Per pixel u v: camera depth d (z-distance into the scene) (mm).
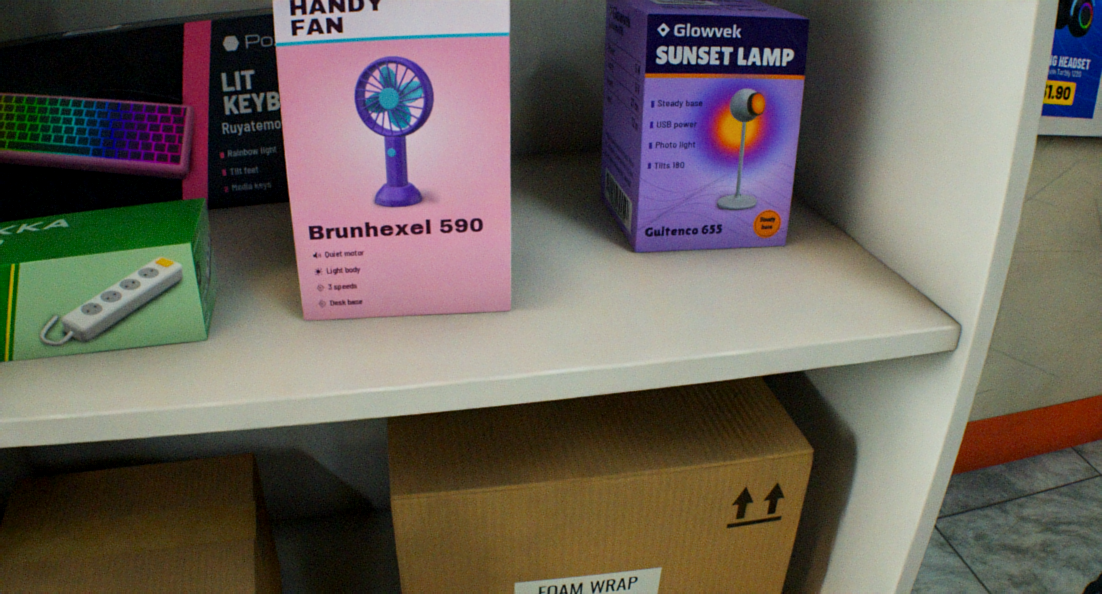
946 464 529
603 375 450
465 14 422
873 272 556
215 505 702
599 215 641
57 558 628
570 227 619
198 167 638
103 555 637
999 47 426
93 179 621
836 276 550
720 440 610
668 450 600
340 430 874
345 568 846
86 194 625
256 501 720
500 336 476
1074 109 870
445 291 492
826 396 670
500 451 599
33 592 591
